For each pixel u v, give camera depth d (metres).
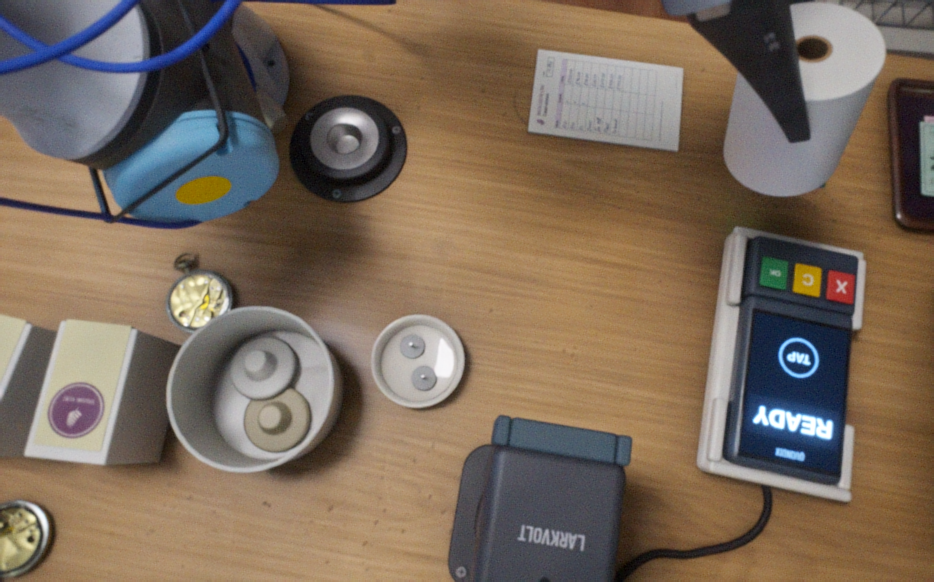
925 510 0.475
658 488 0.475
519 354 0.497
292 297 0.505
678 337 0.503
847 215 0.531
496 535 0.293
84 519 0.461
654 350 0.500
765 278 0.467
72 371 0.413
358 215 0.522
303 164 0.529
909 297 0.515
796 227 0.528
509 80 0.556
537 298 0.508
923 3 0.976
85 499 0.465
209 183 0.359
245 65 0.399
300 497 0.468
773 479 0.443
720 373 0.475
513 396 0.489
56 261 0.508
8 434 0.422
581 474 0.298
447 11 0.571
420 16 0.570
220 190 0.370
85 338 0.418
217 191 0.370
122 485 0.468
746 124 0.336
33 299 0.500
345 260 0.513
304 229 0.519
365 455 0.476
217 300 0.493
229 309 0.493
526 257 0.517
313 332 0.435
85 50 0.285
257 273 0.509
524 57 0.561
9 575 0.444
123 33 0.296
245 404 0.480
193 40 0.237
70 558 0.455
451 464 0.476
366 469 0.474
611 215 0.527
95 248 0.511
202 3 0.366
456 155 0.537
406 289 0.508
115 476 0.469
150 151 0.322
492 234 0.521
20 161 0.528
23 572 0.447
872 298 0.514
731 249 0.495
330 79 0.552
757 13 0.217
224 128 0.328
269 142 0.363
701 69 0.562
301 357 0.489
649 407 0.489
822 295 0.469
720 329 0.485
